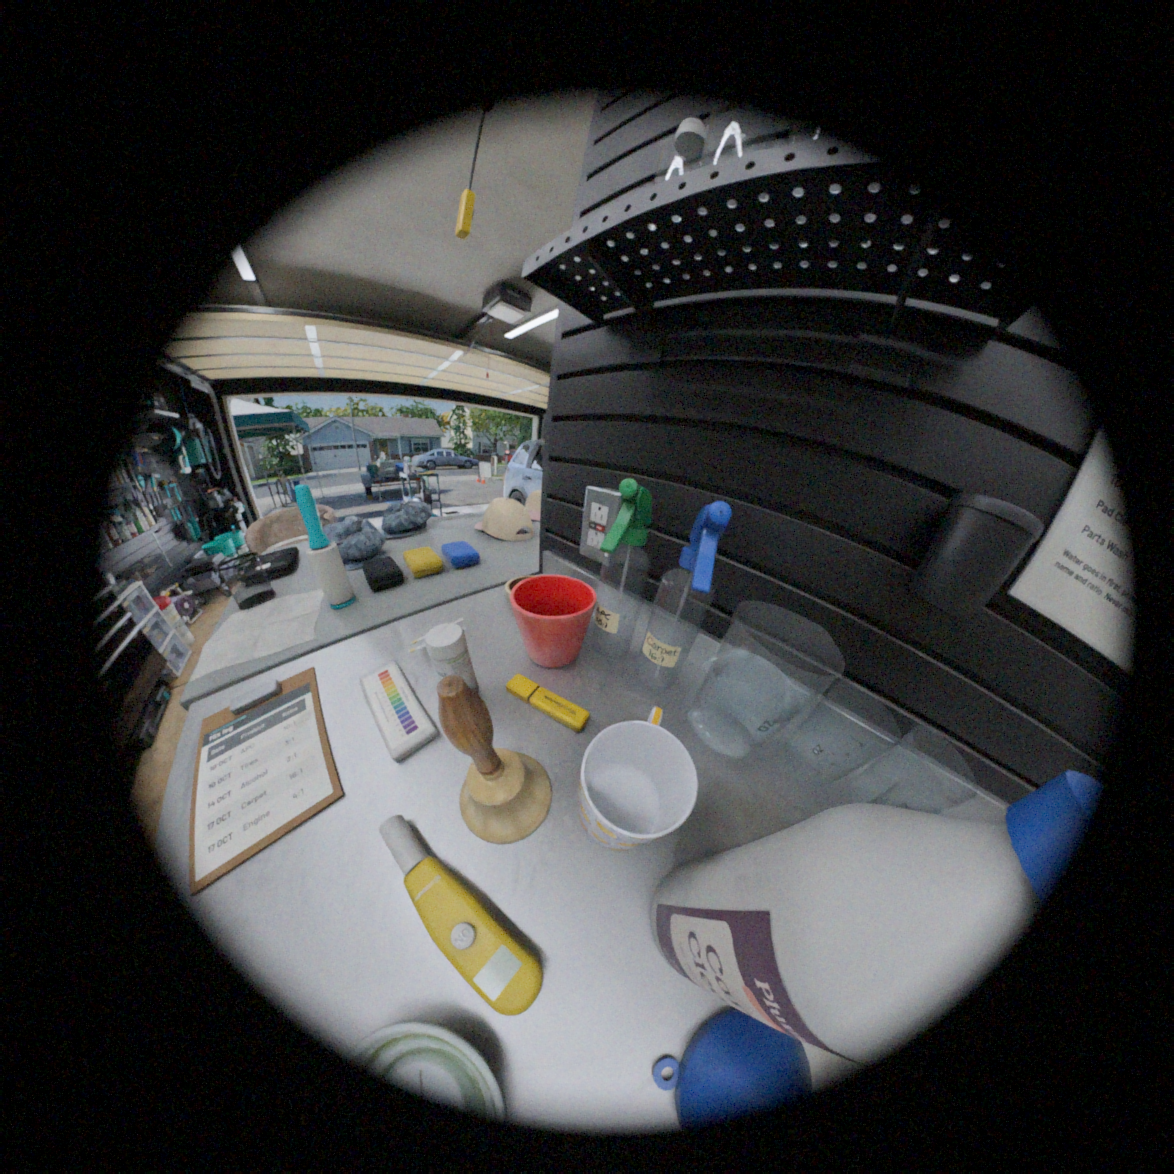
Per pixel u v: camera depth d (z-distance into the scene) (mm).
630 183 138
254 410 1987
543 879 133
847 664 241
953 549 115
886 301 97
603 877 140
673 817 146
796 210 63
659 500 333
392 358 1702
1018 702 117
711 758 240
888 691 213
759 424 220
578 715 249
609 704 286
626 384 291
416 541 661
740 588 304
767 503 258
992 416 84
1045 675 91
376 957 63
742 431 244
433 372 2275
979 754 147
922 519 153
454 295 1138
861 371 138
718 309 186
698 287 173
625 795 195
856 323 122
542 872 137
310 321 763
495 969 73
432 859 116
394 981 57
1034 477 74
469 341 1931
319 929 60
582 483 408
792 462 215
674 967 82
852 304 120
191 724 100
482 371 2391
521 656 327
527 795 161
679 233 110
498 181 369
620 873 144
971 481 113
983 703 140
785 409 198
